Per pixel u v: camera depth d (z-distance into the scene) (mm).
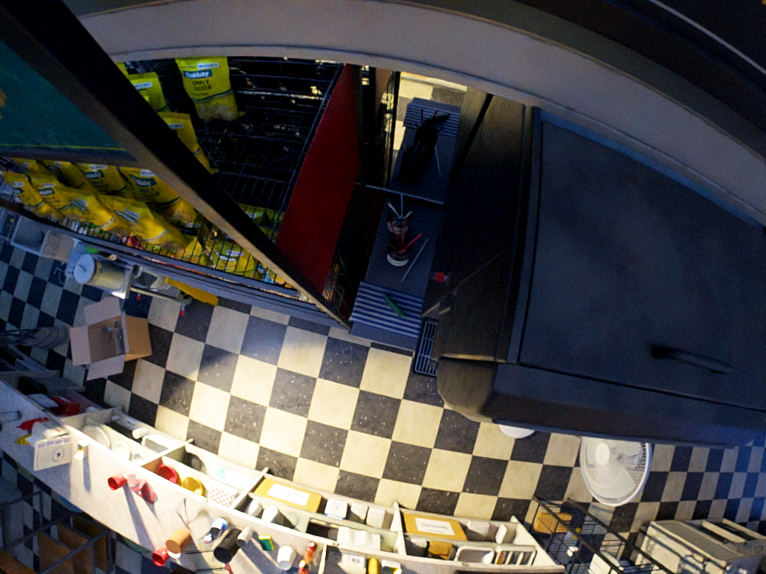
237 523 1343
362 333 1271
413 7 278
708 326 324
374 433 2150
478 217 578
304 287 655
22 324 2244
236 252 811
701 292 332
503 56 311
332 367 2225
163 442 1860
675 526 1761
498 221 444
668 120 291
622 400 321
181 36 350
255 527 1342
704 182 347
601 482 1031
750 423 309
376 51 355
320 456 2120
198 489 1650
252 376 2209
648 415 318
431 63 355
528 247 332
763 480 1962
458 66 348
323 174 639
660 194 355
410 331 1271
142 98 141
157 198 618
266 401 2181
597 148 364
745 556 1131
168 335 2250
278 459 2111
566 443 2124
